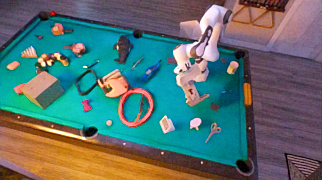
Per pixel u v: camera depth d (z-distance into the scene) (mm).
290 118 2560
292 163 2186
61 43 2090
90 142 1428
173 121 1608
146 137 1509
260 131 2417
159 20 3709
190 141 1511
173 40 2173
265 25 3005
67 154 2104
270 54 3318
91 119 1572
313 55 3230
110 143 1423
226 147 1499
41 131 1466
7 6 3688
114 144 1420
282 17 2847
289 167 2156
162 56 2064
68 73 1845
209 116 1658
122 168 2053
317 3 2602
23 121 1482
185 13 3912
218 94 1806
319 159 2242
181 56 1355
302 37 3024
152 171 2054
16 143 2139
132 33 2232
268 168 2145
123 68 1927
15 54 1951
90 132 1631
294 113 2612
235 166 1377
